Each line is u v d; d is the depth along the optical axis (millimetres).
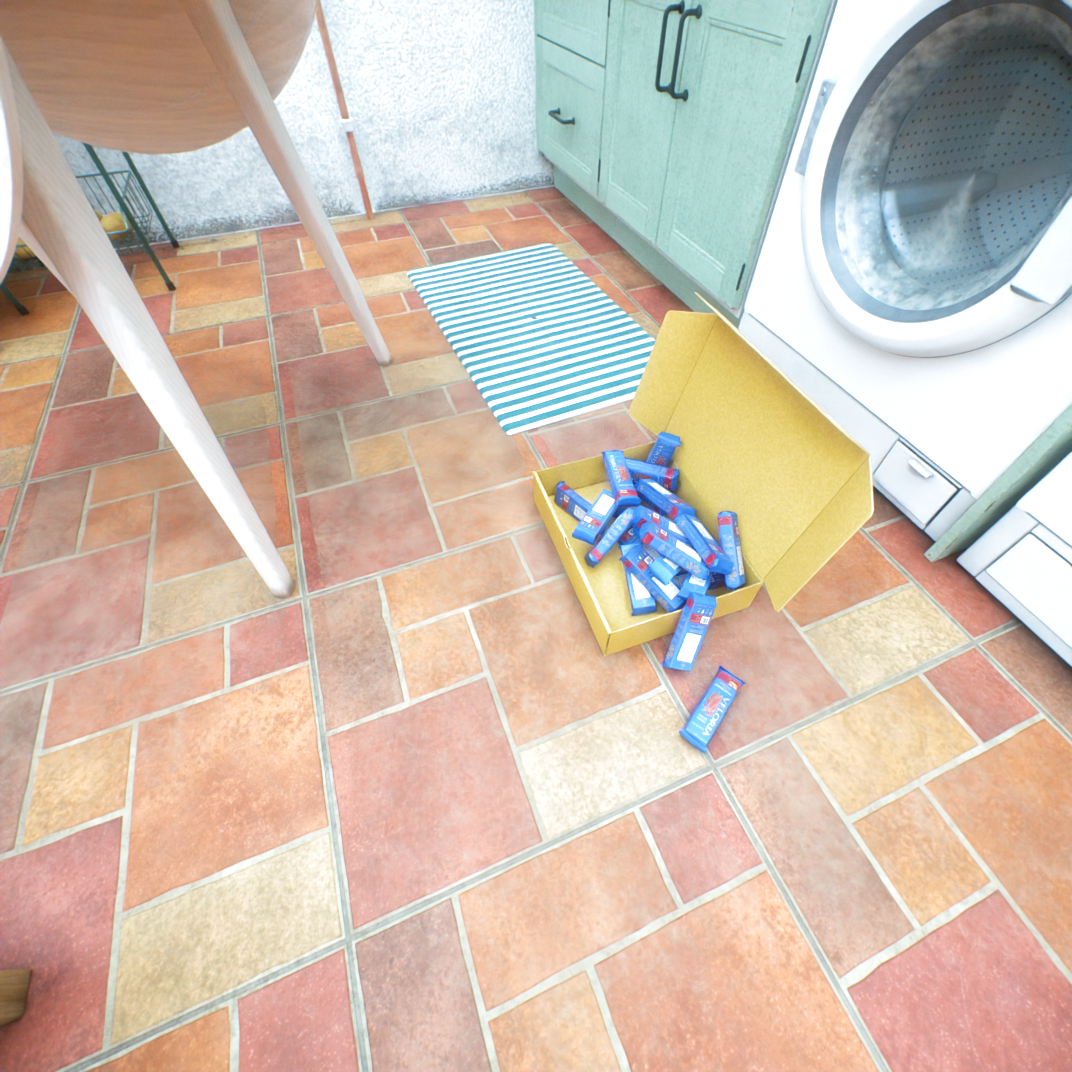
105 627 763
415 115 1579
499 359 1184
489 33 1506
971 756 657
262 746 659
